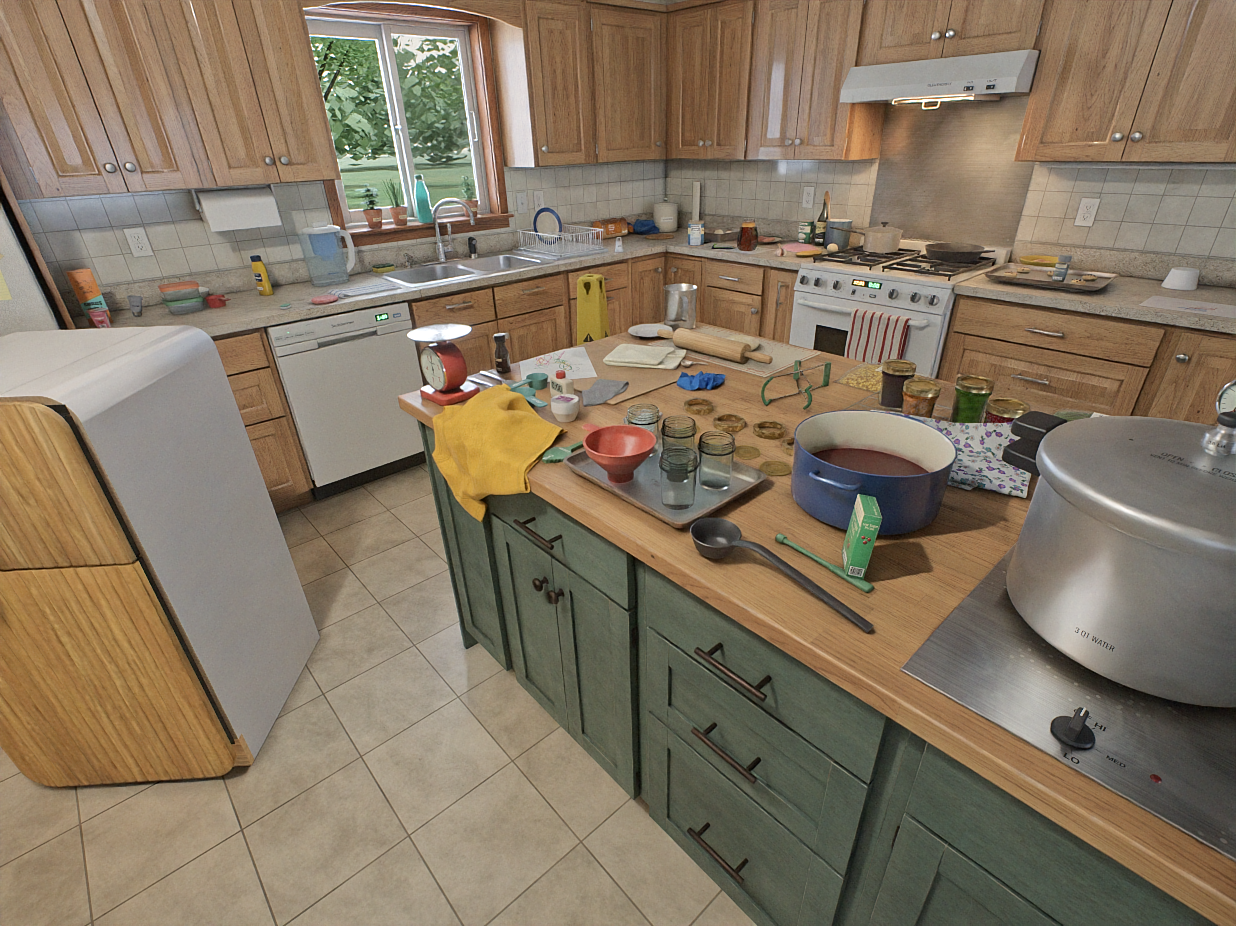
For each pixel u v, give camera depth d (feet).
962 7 8.338
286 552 6.402
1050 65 7.871
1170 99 7.197
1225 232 7.948
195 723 5.108
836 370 5.694
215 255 9.155
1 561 4.253
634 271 12.287
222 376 5.458
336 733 5.903
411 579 7.948
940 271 9.612
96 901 4.638
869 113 10.142
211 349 5.322
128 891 4.695
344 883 4.704
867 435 3.900
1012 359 8.553
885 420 3.813
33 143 6.846
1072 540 2.359
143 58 7.197
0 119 6.670
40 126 6.855
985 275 8.657
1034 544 2.578
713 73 11.433
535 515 4.415
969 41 8.410
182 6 7.285
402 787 5.391
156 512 4.576
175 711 5.029
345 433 9.343
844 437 3.930
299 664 6.557
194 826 5.131
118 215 8.288
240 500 5.638
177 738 5.182
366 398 9.375
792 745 3.140
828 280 9.940
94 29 6.875
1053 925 2.341
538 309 10.990
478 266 11.562
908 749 2.663
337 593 7.740
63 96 6.890
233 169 8.119
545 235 12.078
